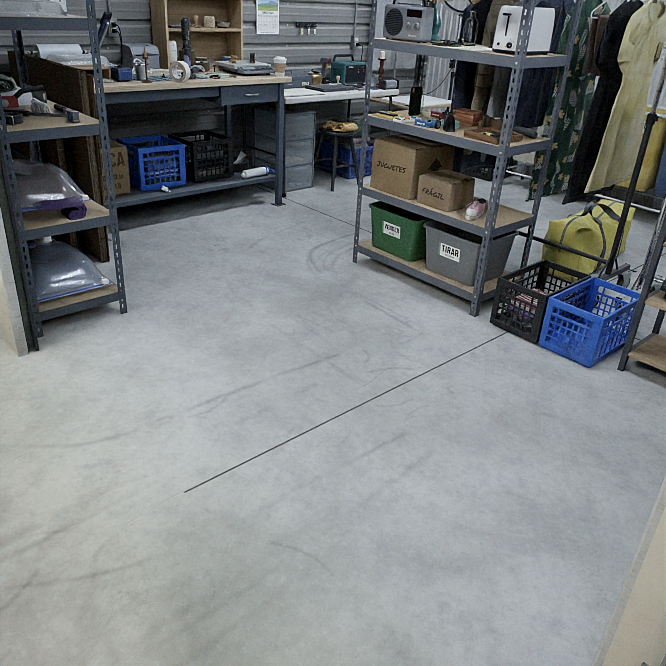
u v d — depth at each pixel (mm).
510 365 2895
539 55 2880
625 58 2938
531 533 1991
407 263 3593
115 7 4190
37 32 3940
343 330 3103
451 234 3308
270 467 2195
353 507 2048
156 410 2448
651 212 5178
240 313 3202
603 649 838
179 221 4362
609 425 2525
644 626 781
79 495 2028
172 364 2745
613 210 4042
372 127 6193
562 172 3600
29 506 1975
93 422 2361
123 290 3082
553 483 2203
